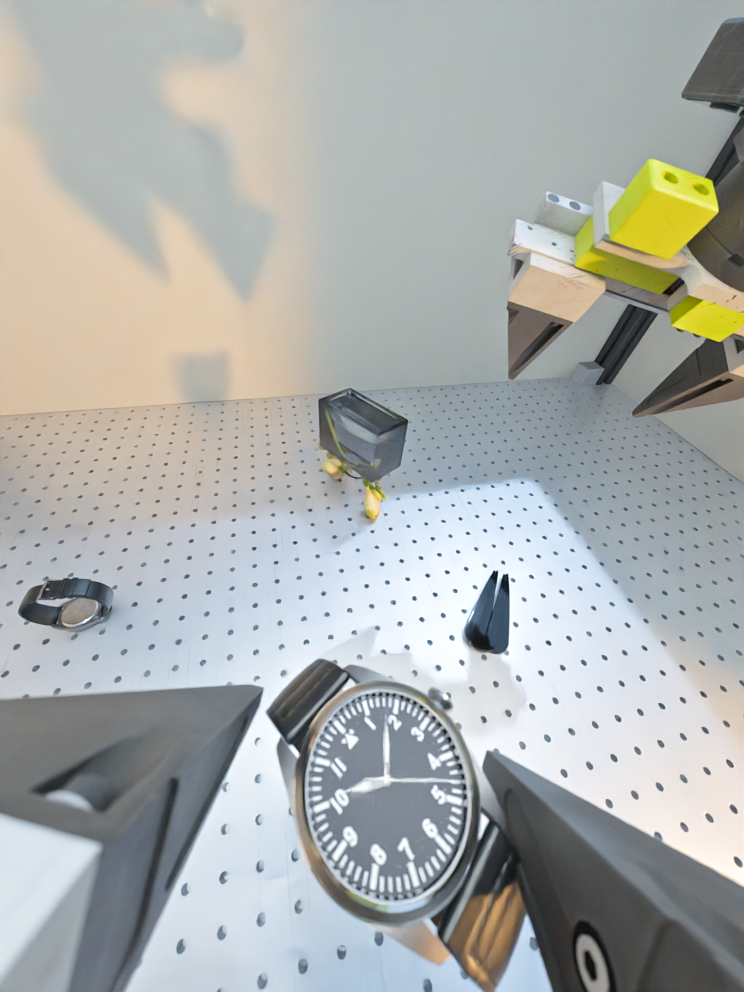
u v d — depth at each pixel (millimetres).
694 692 332
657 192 131
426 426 600
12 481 465
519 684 329
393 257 504
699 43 404
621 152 467
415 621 365
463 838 62
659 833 264
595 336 683
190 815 50
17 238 407
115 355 525
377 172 430
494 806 68
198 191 409
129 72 336
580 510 485
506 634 357
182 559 400
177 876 52
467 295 568
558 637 361
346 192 438
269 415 597
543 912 58
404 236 487
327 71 361
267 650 337
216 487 478
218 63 343
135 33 321
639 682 336
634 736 305
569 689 328
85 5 305
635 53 399
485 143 430
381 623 361
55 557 393
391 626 360
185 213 421
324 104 378
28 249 416
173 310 496
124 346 518
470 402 659
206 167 395
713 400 223
